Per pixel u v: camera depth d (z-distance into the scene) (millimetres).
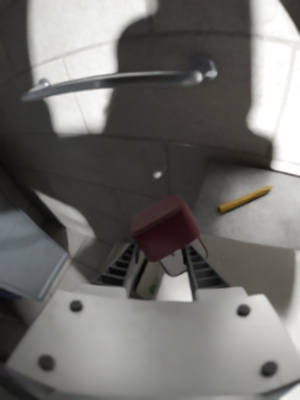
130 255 134
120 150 478
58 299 69
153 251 135
